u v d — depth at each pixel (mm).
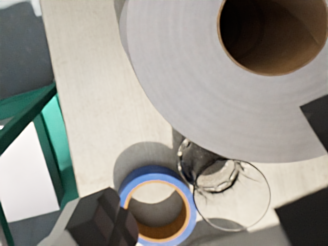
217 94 163
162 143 397
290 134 161
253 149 163
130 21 165
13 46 1307
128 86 397
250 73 161
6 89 1319
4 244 457
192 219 373
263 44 216
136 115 398
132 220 108
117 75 397
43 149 1012
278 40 199
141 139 399
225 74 162
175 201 399
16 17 1300
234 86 162
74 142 407
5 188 1004
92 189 408
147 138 398
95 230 94
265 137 162
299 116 160
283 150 162
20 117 673
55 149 1087
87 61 400
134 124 399
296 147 161
